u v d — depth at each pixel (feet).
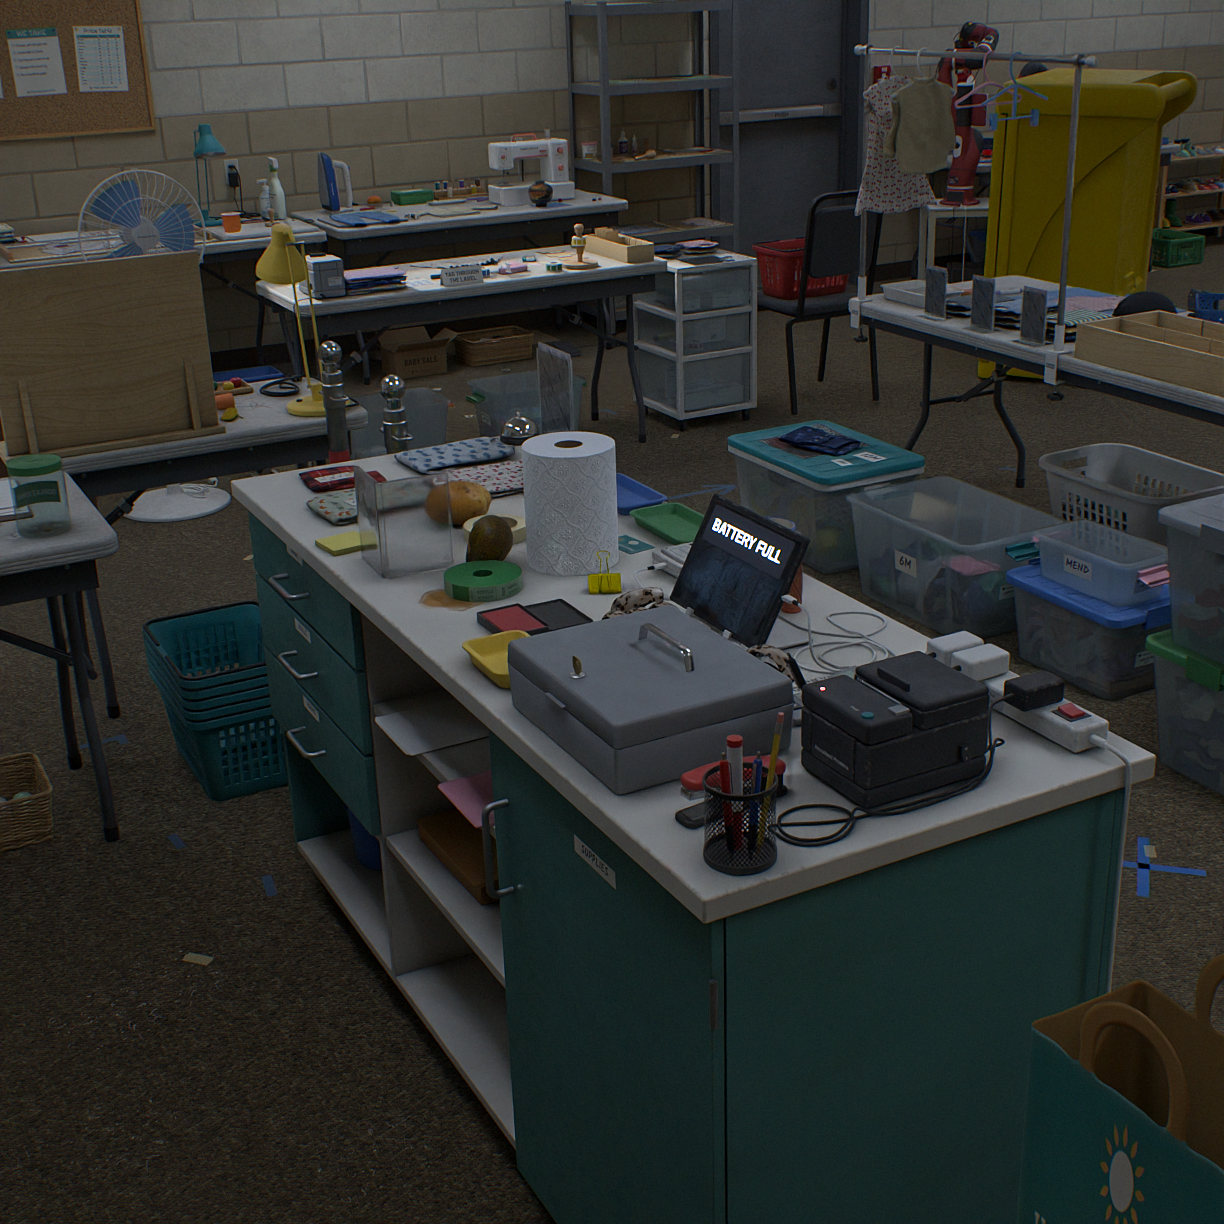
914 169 16.779
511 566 8.644
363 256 27.168
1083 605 13.951
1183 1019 5.218
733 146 28.326
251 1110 9.338
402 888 9.736
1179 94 23.661
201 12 24.768
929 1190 6.900
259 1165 8.906
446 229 25.186
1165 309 16.097
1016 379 24.658
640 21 28.195
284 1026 10.071
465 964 10.014
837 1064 6.381
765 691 6.586
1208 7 34.124
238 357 26.686
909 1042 6.543
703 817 6.184
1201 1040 5.167
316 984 10.479
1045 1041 5.093
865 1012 6.364
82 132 24.438
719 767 5.939
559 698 6.705
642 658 6.886
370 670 9.176
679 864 5.919
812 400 23.842
